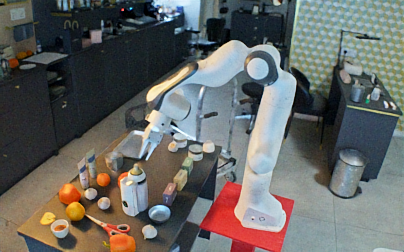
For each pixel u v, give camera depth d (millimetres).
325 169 2916
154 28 4345
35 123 2471
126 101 4071
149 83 4657
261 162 1051
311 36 3494
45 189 2402
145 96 4290
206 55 5397
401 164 3044
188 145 1653
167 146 1631
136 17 4226
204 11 6033
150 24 4320
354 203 2466
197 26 5884
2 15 2417
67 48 2798
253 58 952
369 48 3333
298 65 3682
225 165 2423
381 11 3131
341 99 2788
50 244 988
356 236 2125
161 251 1012
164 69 4996
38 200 2276
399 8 3055
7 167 2236
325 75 3626
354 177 2418
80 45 2935
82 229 1068
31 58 2627
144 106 2934
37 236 1012
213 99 4330
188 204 1239
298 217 2306
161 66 4856
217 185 2629
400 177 2826
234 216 1290
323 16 3359
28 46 2785
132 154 1534
